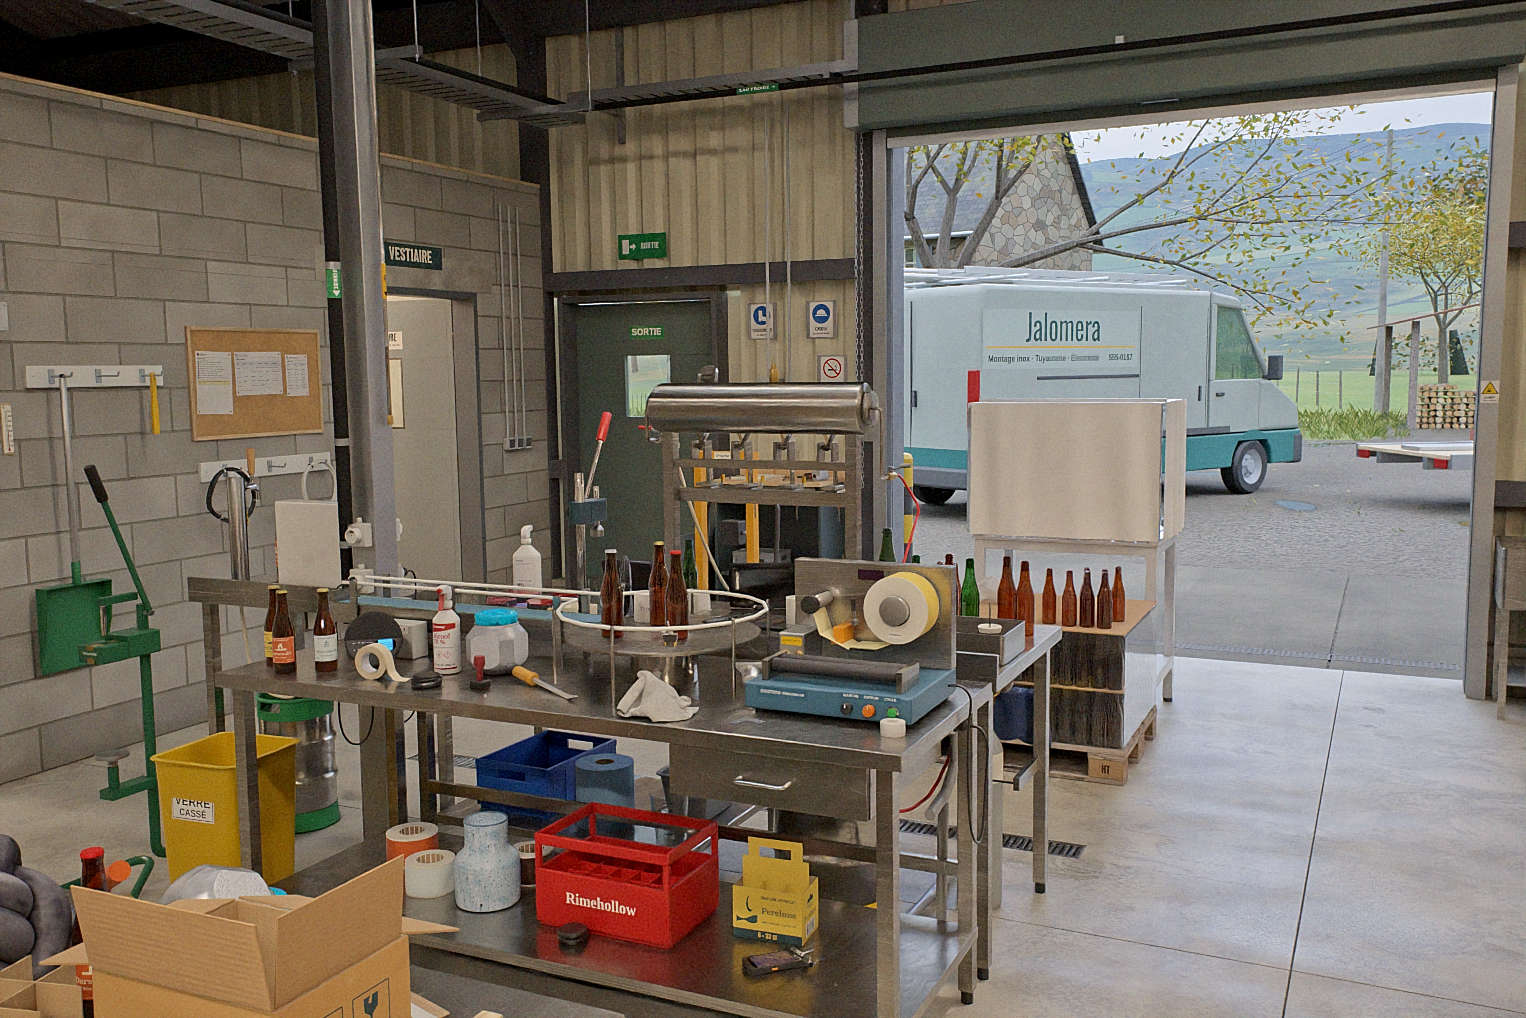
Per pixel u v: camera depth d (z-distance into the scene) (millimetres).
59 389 5561
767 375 8102
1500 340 6349
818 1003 3083
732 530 6627
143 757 5834
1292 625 8394
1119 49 6632
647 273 8417
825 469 3828
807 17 7940
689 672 3452
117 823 4990
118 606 5943
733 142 8188
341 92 4123
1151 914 4042
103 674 5889
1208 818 4879
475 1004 1840
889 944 2898
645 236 8521
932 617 3191
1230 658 7486
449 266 7898
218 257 6370
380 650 3539
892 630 3194
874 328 7690
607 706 3237
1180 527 6273
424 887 3718
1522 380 6549
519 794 4238
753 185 8181
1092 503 6040
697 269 8261
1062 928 3947
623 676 3549
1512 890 4217
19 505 5507
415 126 9264
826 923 3519
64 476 5683
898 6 7689
